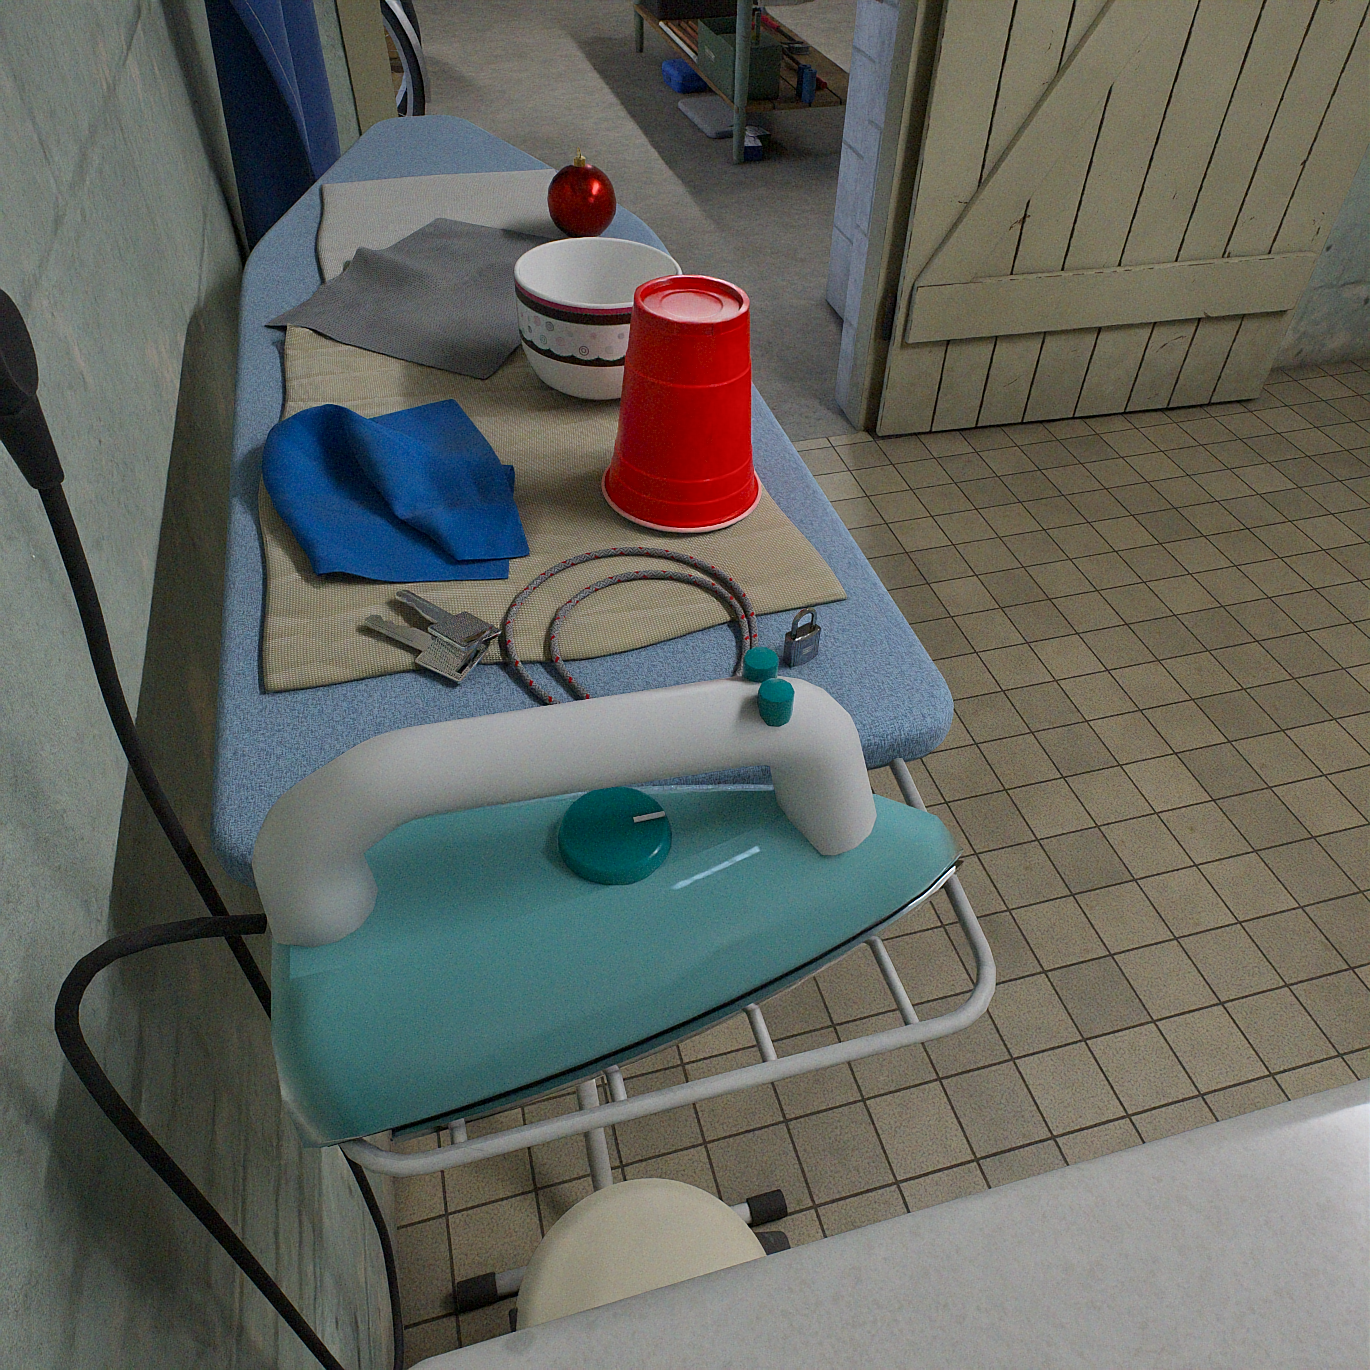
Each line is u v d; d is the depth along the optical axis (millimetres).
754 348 2670
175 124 1070
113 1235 440
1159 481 2257
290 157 1256
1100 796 1628
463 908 366
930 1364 346
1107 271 2157
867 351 2261
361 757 325
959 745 1701
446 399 724
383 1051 353
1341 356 2642
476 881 374
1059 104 1906
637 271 739
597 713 340
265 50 1140
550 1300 836
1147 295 2212
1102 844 1562
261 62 1195
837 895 413
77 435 570
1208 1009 1373
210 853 688
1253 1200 384
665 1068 1306
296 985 346
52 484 340
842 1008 1367
